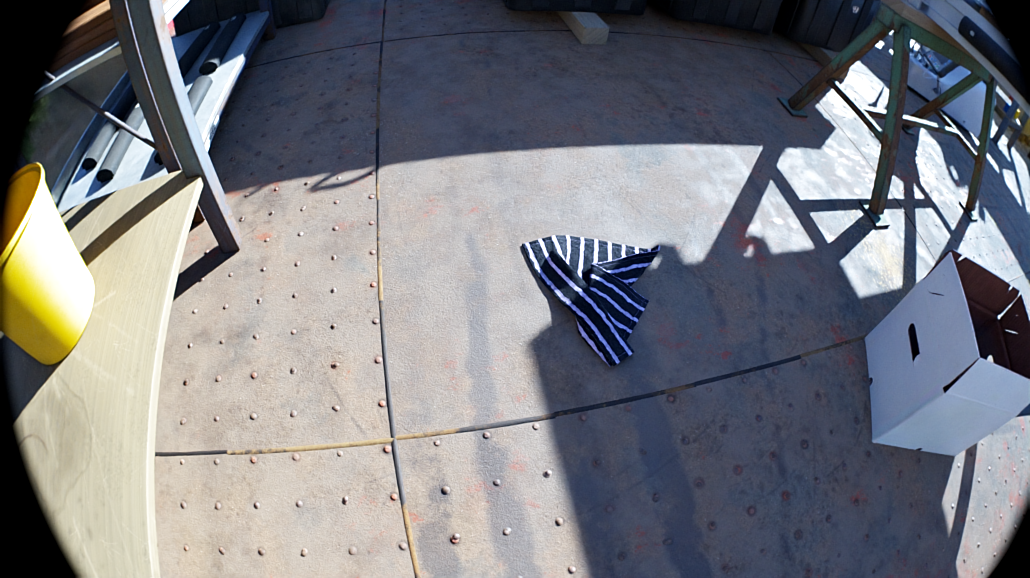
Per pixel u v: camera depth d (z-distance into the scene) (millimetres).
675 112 1311
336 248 927
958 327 592
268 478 660
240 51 1163
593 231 1010
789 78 1606
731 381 841
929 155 1521
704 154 1210
